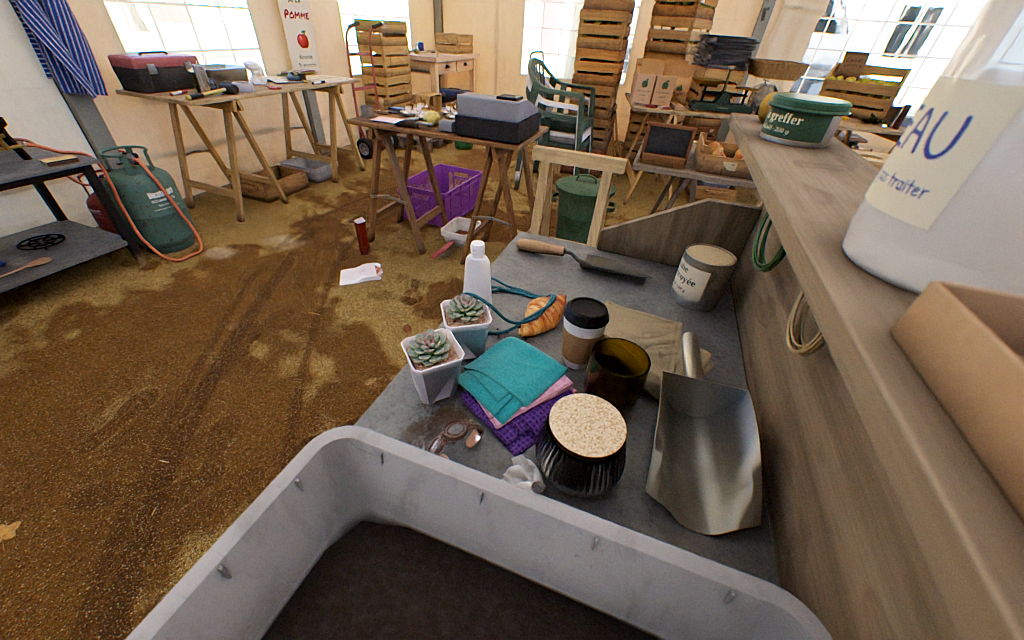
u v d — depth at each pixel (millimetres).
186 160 2922
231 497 1206
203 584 250
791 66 2807
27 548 1065
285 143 3460
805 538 368
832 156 479
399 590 321
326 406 1503
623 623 314
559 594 328
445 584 326
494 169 4019
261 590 292
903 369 167
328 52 3860
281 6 3217
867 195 239
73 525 1117
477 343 588
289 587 316
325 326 1880
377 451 335
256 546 283
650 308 754
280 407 1487
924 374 161
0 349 1638
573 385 580
